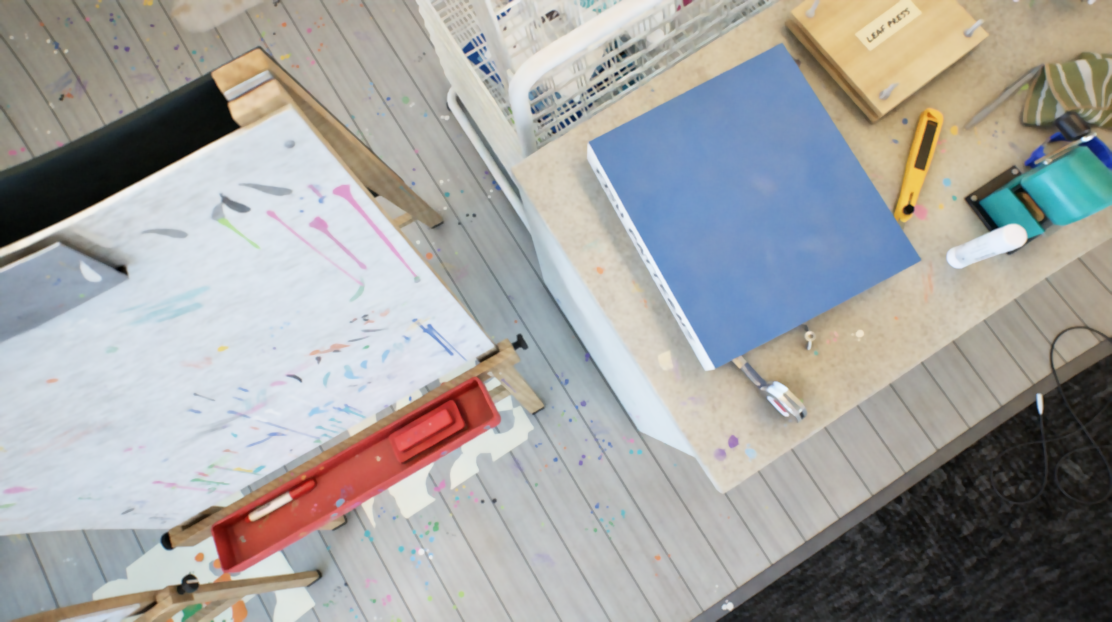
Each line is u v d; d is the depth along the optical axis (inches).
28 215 20.49
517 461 61.11
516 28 31.10
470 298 64.08
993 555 58.54
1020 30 32.93
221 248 21.38
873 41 31.65
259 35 69.88
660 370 30.34
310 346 29.55
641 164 29.97
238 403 30.67
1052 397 60.88
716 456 29.56
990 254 28.21
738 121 30.21
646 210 29.56
